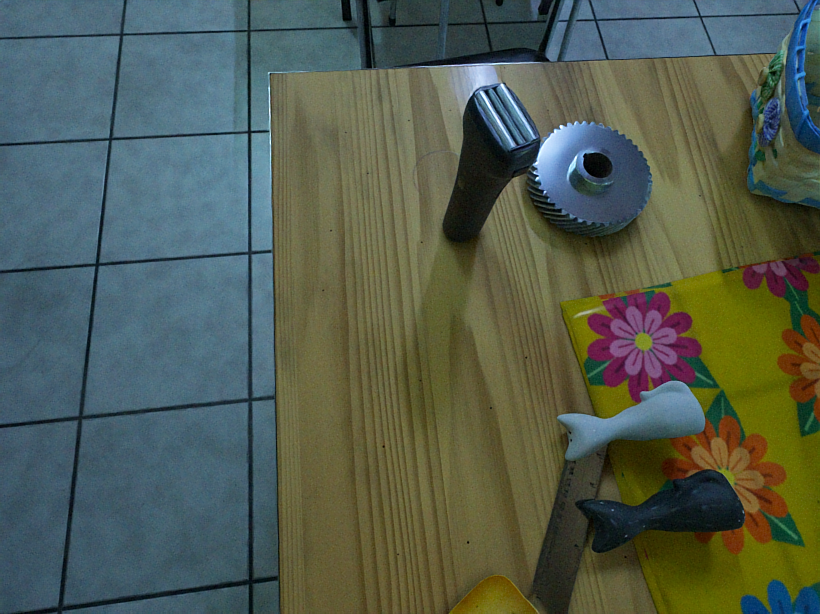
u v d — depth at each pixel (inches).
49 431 41.96
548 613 13.91
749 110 20.82
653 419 14.31
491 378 16.22
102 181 50.18
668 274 17.96
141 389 43.63
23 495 40.22
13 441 41.51
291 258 17.17
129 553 39.35
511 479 15.21
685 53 61.55
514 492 15.09
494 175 12.48
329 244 17.44
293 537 14.27
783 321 17.49
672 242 18.42
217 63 56.14
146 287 46.77
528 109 20.05
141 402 43.26
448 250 17.68
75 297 45.99
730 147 20.10
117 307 45.94
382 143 19.02
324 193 18.12
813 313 17.67
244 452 42.45
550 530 14.73
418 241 17.72
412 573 14.16
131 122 52.76
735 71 21.51
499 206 18.43
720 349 16.97
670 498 14.03
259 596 38.96
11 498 40.08
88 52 55.44
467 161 13.32
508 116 11.85
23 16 56.51
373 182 18.41
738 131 20.40
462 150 13.44
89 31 56.43
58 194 49.37
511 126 11.78
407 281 17.17
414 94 19.91
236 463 42.12
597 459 15.38
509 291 17.31
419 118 19.53
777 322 17.46
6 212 48.35
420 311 16.84
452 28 60.32
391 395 15.82
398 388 15.91
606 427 14.70
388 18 59.10
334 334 16.36
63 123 52.15
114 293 46.37
